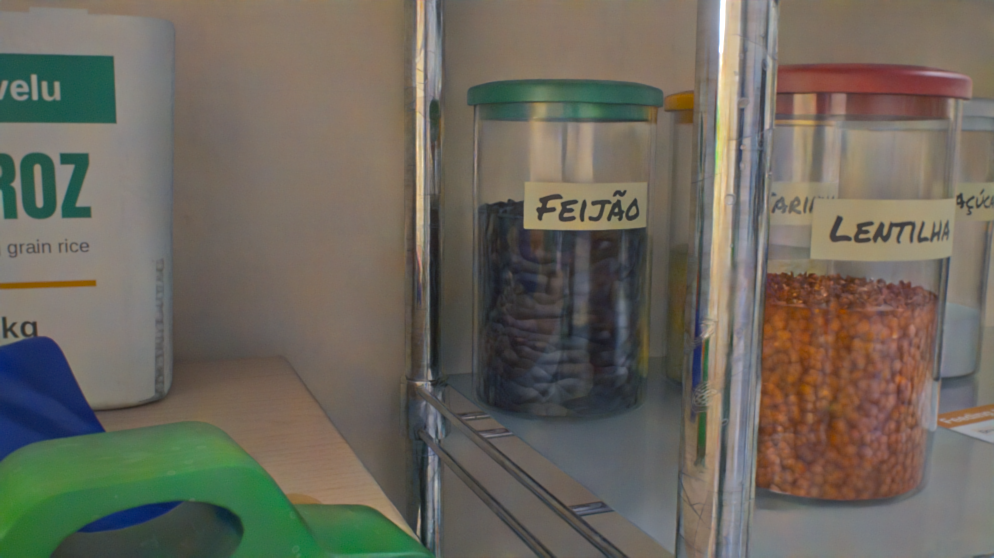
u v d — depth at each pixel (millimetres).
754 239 271
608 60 635
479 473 644
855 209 359
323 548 212
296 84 560
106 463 193
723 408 278
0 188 405
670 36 651
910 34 731
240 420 429
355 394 602
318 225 578
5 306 415
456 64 596
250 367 530
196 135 543
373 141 583
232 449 206
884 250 361
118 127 416
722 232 271
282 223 569
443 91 560
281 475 359
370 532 230
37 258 415
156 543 213
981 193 571
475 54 600
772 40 265
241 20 543
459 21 593
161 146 431
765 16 262
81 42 405
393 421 615
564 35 621
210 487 194
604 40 632
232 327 567
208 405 453
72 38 403
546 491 400
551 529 672
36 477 185
